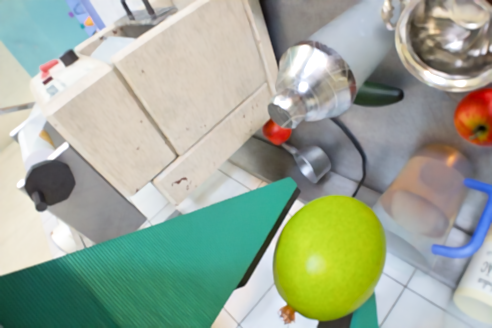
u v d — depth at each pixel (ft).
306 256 0.165
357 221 0.173
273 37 1.626
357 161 1.877
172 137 1.380
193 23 1.229
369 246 0.165
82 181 1.183
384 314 1.462
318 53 0.817
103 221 1.321
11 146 5.455
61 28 5.476
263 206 0.189
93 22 4.637
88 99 1.056
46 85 1.214
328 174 2.182
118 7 3.127
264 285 1.823
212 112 1.490
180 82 1.298
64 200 1.100
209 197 2.526
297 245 0.172
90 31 5.465
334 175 2.156
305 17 1.359
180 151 1.444
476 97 0.897
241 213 0.173
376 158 1.714
